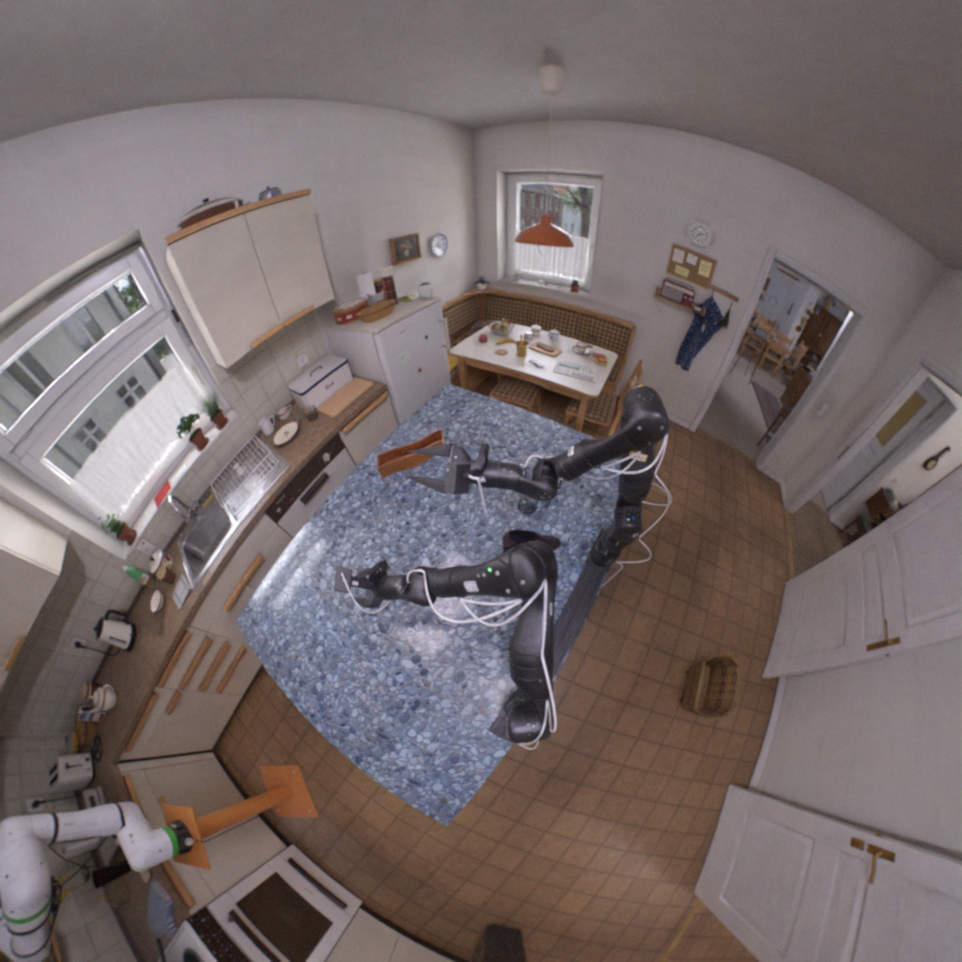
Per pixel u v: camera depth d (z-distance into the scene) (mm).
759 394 3299
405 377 1624
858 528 1434
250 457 1248
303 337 1344
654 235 1393
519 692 798
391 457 1381
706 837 528
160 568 712
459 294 2458
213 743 742
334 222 998
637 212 1300
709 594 1621
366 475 1353
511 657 496
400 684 821
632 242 1546
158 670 488
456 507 1247
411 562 1100
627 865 536
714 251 1203
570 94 492
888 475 1009
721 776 800
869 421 866
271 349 1180
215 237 408
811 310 2651
